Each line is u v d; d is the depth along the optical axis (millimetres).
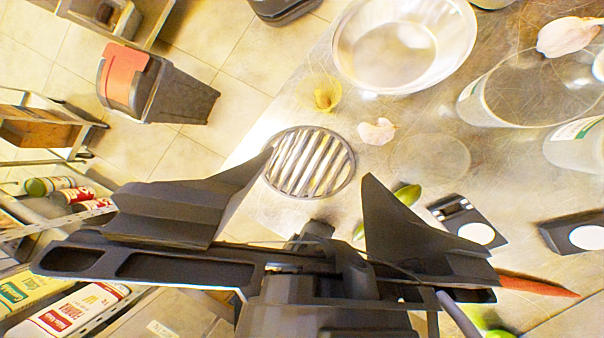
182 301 936
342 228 353
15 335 698
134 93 822
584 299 300
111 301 887
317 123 332
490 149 292
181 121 1118
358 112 317
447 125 297
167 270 59
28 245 1055
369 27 293
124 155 1502
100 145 1529
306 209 360
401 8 270
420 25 283
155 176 1480
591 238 270
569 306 305
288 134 344
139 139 1455
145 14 1113
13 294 776
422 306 53
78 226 1446
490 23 269
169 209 55
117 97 858
